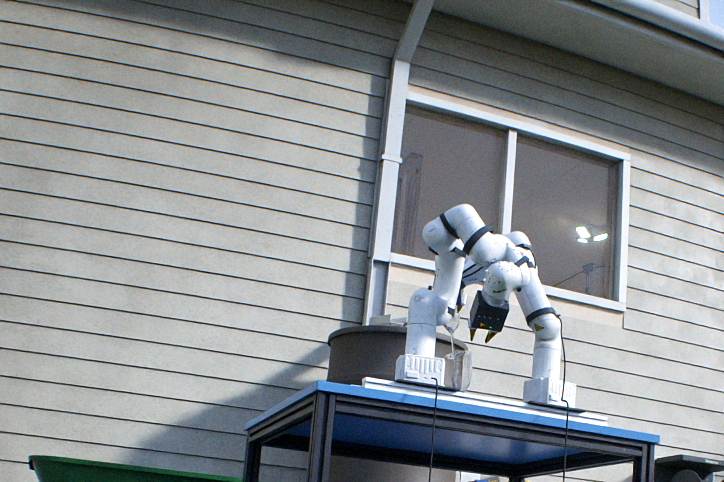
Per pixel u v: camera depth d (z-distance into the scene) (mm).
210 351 4179
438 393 2647
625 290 5053
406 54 4566
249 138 4318
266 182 4331
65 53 3987
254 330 4259
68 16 4001
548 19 4762
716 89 5295
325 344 4394
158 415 4062
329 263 4425
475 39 4838
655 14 4689
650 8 4670
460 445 3261
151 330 4077
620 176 5140
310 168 4421
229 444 4180
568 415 2809
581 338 4933
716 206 5381
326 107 4483
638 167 5178
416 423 2613
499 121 4835
